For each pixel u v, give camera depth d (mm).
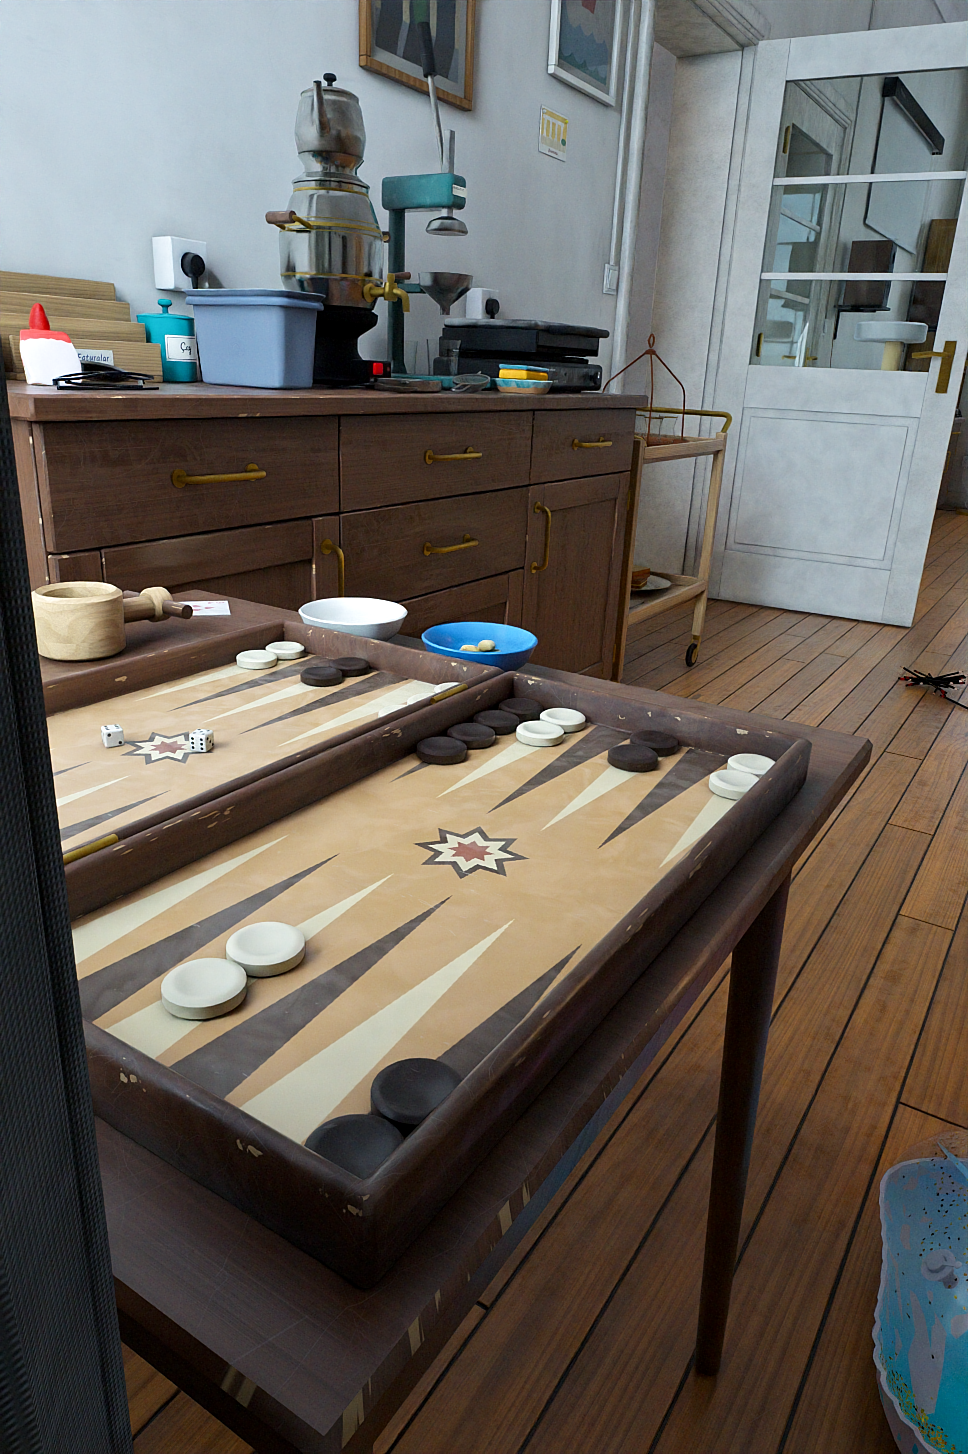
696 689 2990
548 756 645
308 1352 260
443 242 2306
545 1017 349
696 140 3759
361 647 810
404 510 1657
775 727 744
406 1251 291
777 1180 1174
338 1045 364
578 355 2247
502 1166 324
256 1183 292
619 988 406
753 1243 1086
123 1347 940
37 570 1143
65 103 1472
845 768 672
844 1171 1191
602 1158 1193
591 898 474
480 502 1853
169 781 580
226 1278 280
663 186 3985
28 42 1407
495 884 483
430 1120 298
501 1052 329
